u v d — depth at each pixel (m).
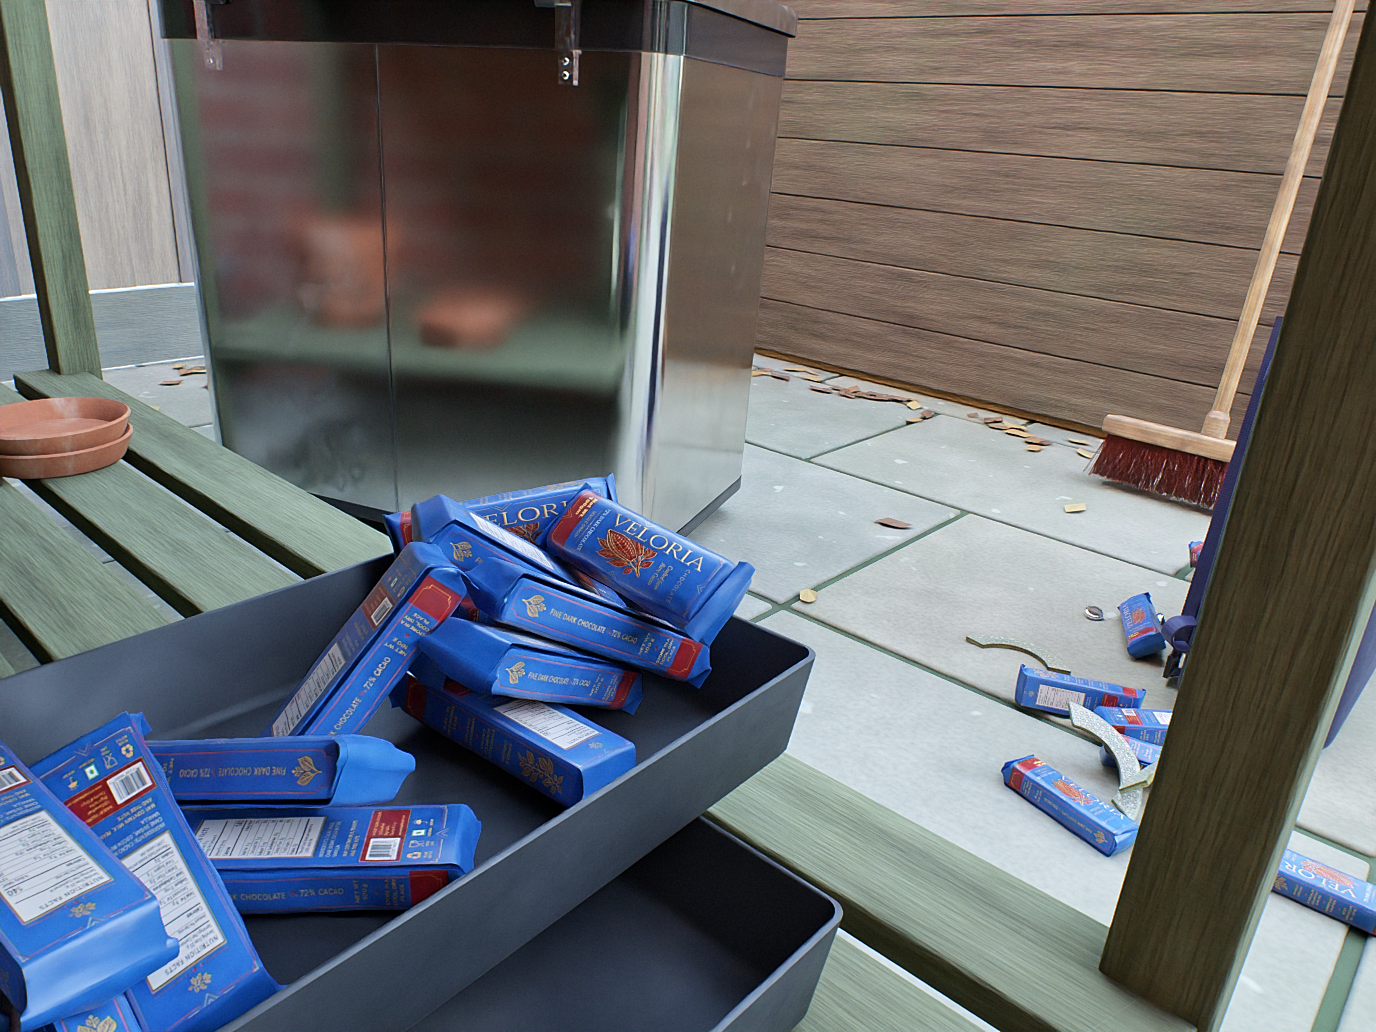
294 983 0.251
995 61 1.823
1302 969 0.670
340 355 1.126
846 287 2.155
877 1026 0.372
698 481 1.196
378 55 0.984
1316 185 1.535
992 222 1.902
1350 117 0.280
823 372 2.241
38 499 1.307
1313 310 0.298
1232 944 0.362
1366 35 0.274
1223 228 1.637
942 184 1.951
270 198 1.093
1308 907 0.726
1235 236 1.628
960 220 1.944
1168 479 1.540
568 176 0.946
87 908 0.250
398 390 1.109
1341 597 0.311
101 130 1.798
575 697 0.419
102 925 0.247
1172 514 1.501
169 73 1.096
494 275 1.013
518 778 0.395
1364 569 0.305
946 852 0.466
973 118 1.877
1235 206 1.618
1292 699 0.328
